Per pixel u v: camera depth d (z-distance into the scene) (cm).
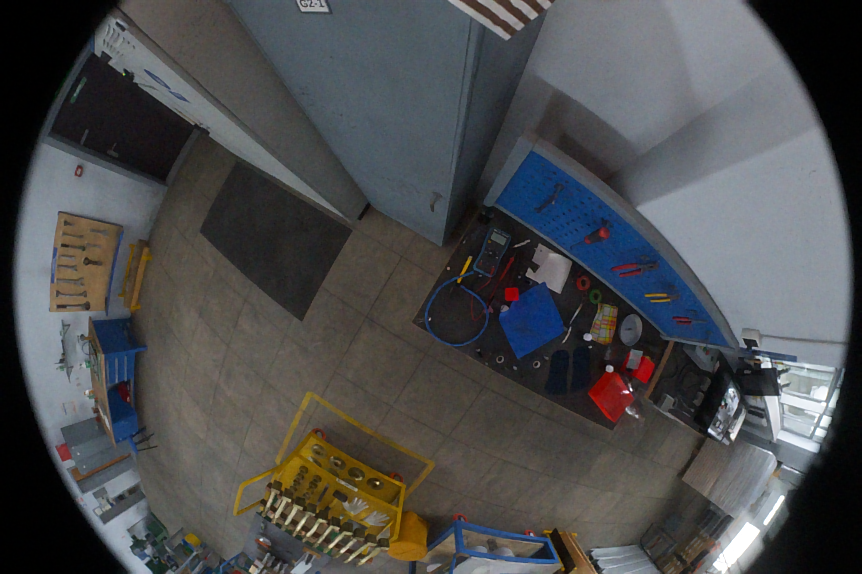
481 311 99.4
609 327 97.6
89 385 91.0
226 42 27.6
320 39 28.9
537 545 146.3
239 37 29.5
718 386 87.1
